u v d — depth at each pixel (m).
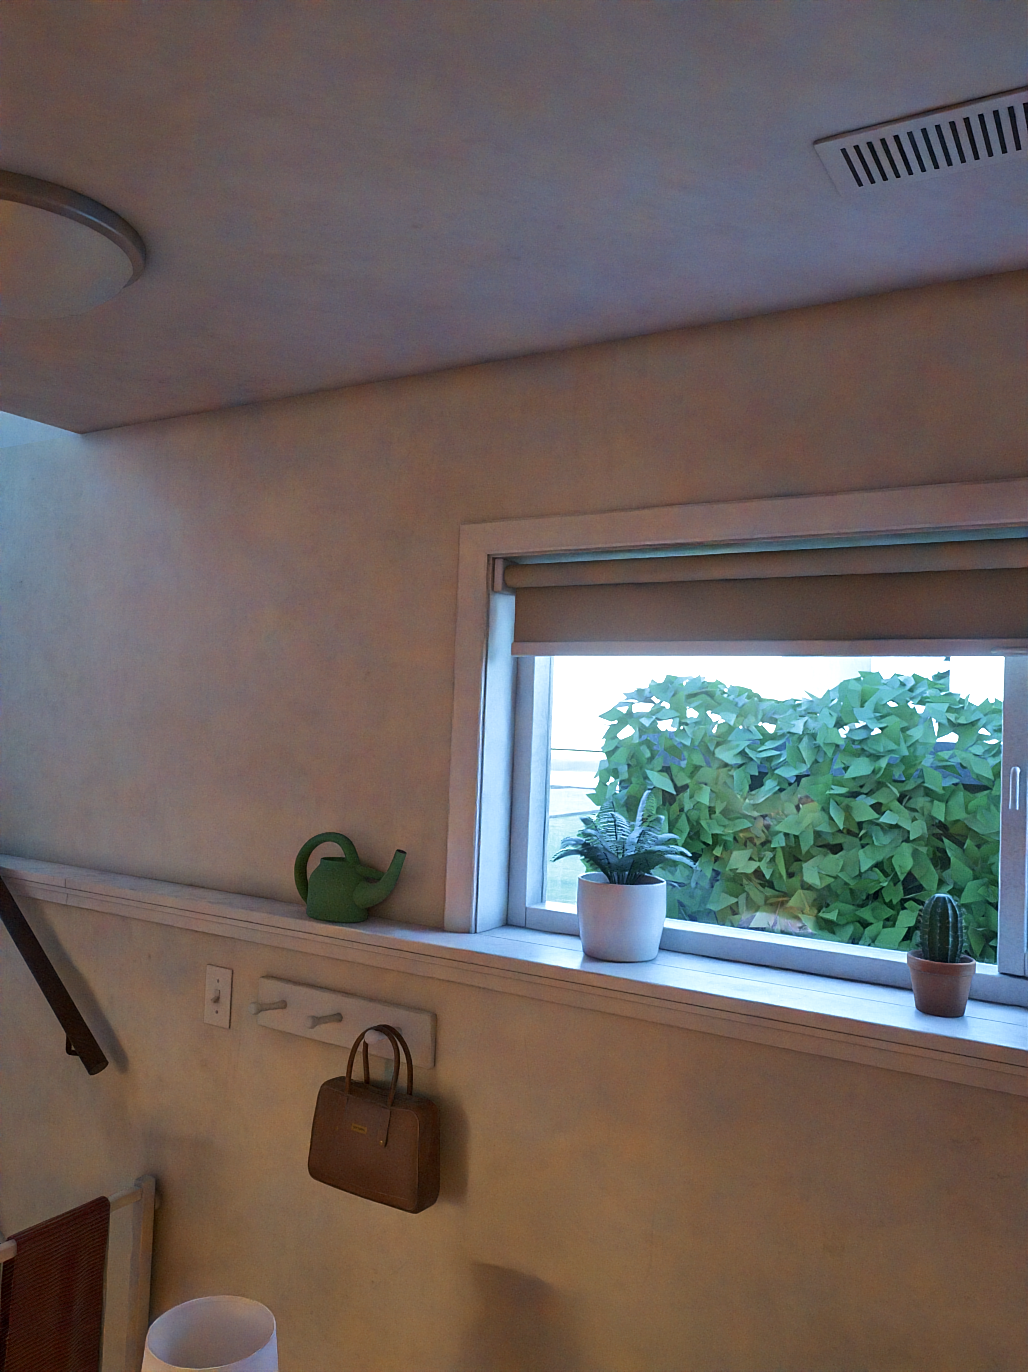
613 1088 1.577
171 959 2.097
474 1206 1.694
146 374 2.033
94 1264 1.944
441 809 1.892
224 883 2.169
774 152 1.167
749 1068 1.470
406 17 0.966
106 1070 2.182
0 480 2.664
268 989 1.931
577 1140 1.604
